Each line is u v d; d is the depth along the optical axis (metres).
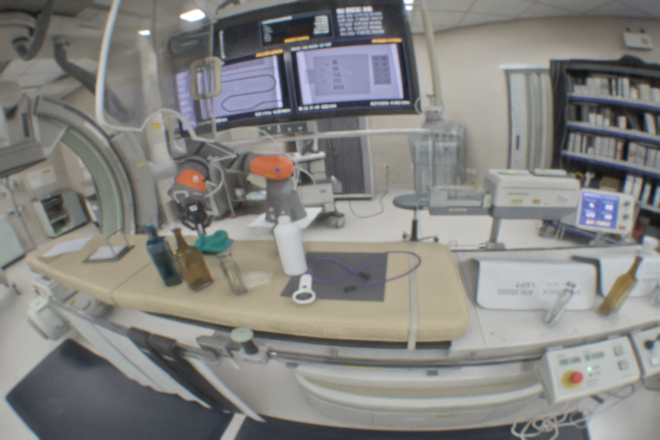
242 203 4.176
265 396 1.065
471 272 0.809
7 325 1.269
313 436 0.819
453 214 0.927
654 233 1.535
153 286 0.738
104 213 1.925
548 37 1.814
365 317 0.578
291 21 1.064
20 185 2.840
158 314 0.701
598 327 0.453
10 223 2.705
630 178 1.454
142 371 0.909
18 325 1.314
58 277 0.819
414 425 0.782
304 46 1.136
